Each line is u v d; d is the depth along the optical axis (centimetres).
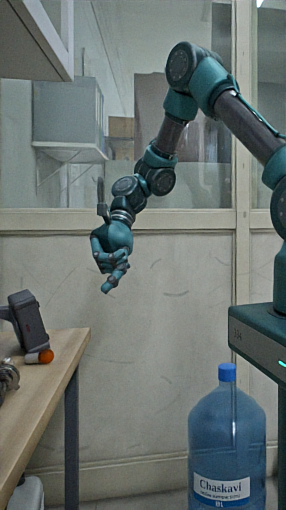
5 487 39.8
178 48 96.7
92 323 152.7
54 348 78.3
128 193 103.4
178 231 157.4
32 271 148.4
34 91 203.9
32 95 206.4
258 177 175.0
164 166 106.2
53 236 149.7
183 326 159.4
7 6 56.2
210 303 161.4
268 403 166.4
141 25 495.7
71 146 205.6
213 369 161.9
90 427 152.8
